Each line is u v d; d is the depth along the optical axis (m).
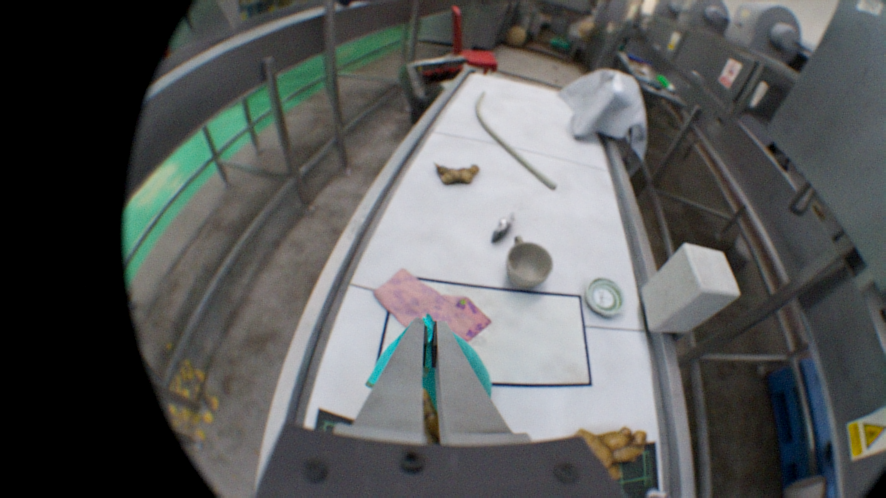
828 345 0.519
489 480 0.053
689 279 0.465
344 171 1.588
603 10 3.689
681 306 0.474
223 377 0.628
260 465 0.193
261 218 0.925
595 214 0.816
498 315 0.533
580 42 5.494
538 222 0.732
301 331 0.363
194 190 1.061
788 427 1.143
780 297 0.675
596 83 1.229
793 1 2.395
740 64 1.064
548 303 0.580
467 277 0.572
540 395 0.451
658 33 2.170
